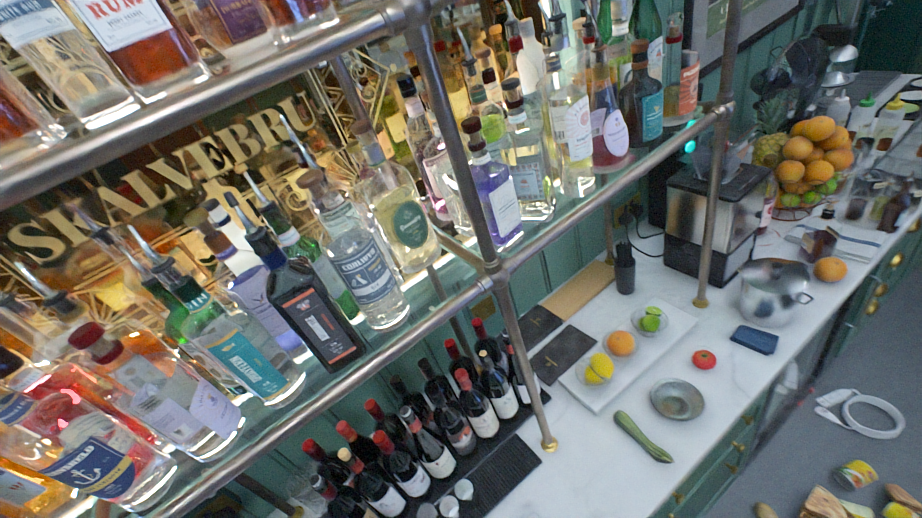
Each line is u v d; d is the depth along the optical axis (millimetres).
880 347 1933
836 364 1935
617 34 847
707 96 1596
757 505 1590
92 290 737
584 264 1596
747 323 1208
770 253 1374
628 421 1062
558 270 1515
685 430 1039
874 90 1860
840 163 1276
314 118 826
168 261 485
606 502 971
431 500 1094
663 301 1321
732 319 1232
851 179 1516
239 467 571
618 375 1175
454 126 541
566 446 1097
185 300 505
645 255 1540
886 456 1622
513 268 715
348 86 779
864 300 1621
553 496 1015
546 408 1197
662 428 1059
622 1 807
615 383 1159
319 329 591
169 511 544
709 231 1116
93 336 464
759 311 1153
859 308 1654
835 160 1280
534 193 739
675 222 1313
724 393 1078
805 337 1125
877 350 1927
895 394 1772
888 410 1723
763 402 1306
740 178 1159
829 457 1675
